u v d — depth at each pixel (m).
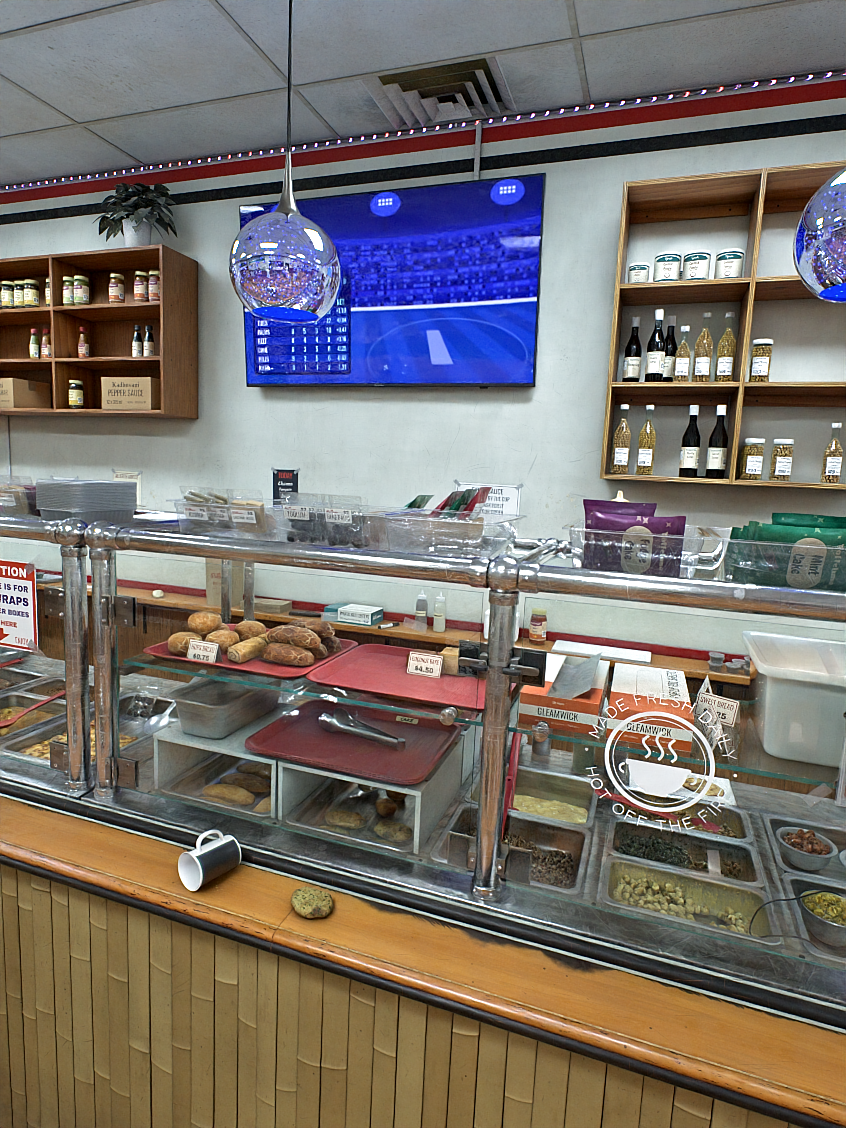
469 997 1.072
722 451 2.597
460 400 3.188
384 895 1.291
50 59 2.701
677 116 2.740
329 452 3.457
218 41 2.537
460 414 3.196
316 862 1.371
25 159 3.629
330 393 3.417
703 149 2.722
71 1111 1.495
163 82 2.829
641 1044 0.994
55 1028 1.484
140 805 1.557
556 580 1.154
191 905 1.261
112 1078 1.437
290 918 1.233
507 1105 1.114
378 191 3.054
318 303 1.416
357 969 1.139
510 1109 1.112
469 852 1.284
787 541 1.098
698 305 2.793
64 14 2.424
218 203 3.514
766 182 2.490
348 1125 1.234
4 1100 1.570
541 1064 1.084
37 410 3.736
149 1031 1.384
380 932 1.206
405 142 3.138
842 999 1.060
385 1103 1.196
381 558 1.266
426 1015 1.150
